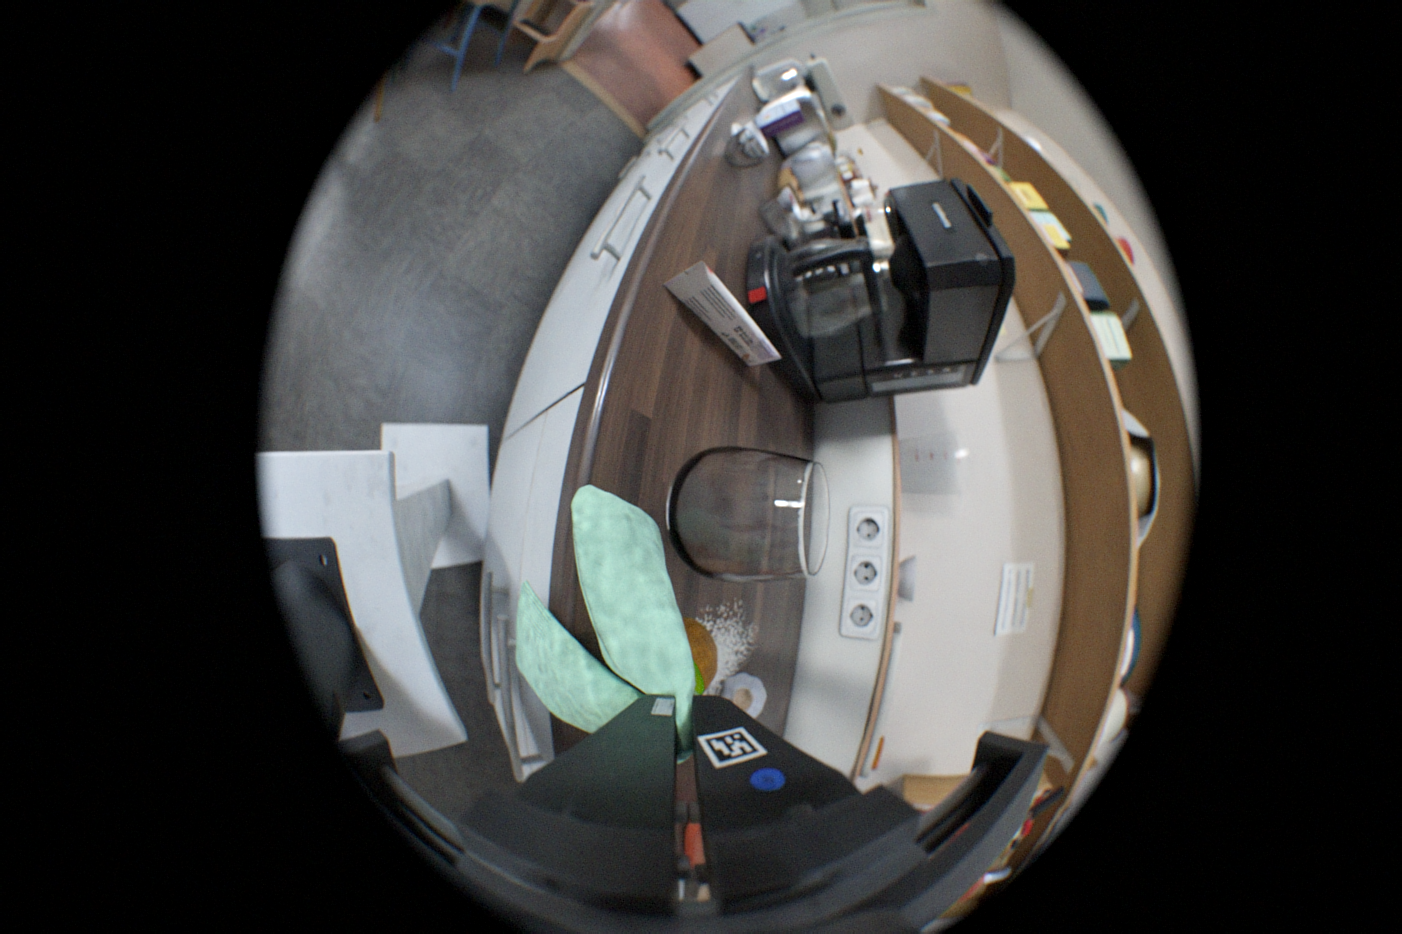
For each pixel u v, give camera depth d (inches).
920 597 17.03
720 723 2.46
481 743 14.15
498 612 11.57
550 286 32.89
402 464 14.92
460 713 13.72
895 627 15.02
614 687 3.61
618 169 41.60
